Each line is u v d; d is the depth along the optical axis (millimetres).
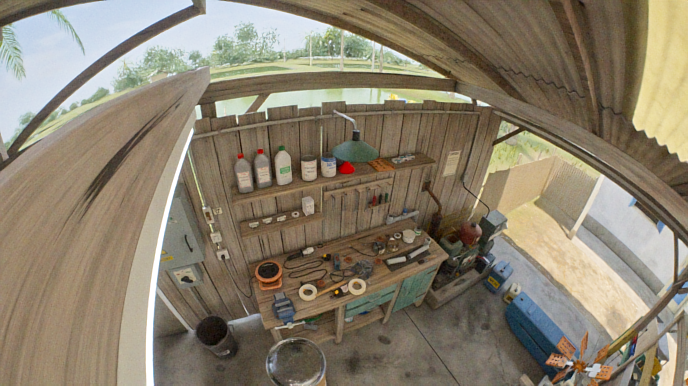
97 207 98
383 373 1912
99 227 97
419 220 2624
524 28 555
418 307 2519
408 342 2171
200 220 1534
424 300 2593
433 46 1378
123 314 104
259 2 1125
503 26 652
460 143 2228
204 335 1882
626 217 2557
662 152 404
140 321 121
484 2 533
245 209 1649
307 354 1506
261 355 2026
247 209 1656
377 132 1756
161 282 1643
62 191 66
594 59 411
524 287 2603
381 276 1856
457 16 757
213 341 2014
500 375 1714
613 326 1673
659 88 200
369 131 1723
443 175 2371
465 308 2457
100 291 84
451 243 2240
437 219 2242
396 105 1688
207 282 1853
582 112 945
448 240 2273
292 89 1376
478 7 600
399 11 822
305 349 1537
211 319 1937
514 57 898
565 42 462
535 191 4321
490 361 1868
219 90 1195
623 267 2500
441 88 1817
